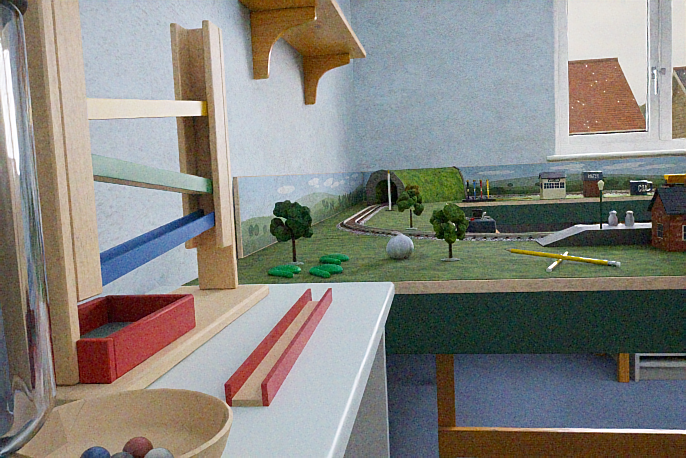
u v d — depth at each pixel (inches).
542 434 59.08
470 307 35.33
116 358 17.36
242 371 17.53
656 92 129.48
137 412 13.66
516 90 128.55
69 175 17.05
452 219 41.78
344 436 14.99
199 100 30.00
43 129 16.34
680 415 96.50
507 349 35.26
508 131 129.57
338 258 44.56
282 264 44.76
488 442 59.91
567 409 100.93
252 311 27.97
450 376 60.81
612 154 125.72
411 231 60.56
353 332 23.47
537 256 42.79
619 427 93.22
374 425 33.65
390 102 132.54
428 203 114.30
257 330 24.47
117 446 13.13
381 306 27.81
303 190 73.17
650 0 129.77
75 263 17.23
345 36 70.20
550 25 126.36
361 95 133.29
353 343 21.96
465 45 129.16
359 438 33.84
